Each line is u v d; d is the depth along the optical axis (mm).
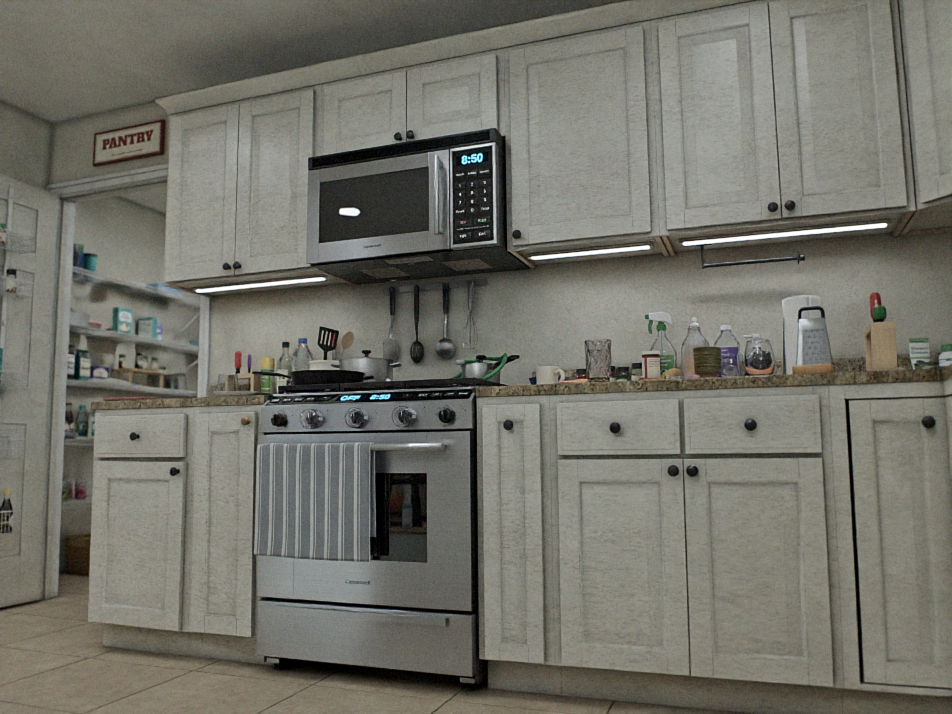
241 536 2586
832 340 2624
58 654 2744
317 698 2254
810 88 2415
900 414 1965
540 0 2966
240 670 2546
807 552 1988
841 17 2405
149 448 2756
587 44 2686
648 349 2837
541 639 2204
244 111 3175
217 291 3446
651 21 2635
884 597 1941
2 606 3518
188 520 2692
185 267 3199
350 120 2992
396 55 2936
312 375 2633
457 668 2265
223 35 3187
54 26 3088
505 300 3048
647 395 2190
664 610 2098
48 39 3185
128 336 4940
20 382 3675
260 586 2519
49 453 3850
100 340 4990
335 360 3128
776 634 1995
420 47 2893
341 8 3005
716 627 2054
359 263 2901
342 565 2423
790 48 2447
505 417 2308
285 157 3081
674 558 2101
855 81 2370
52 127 4021
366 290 3268
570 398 2266
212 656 2691
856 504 1980
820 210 2369
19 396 3661
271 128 3120
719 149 2495
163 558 2697
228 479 2628
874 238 2609
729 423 2086
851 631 1952
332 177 2901
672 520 2113
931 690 1877
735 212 2457
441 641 2290
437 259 2854
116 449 2808
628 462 2170
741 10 2513
